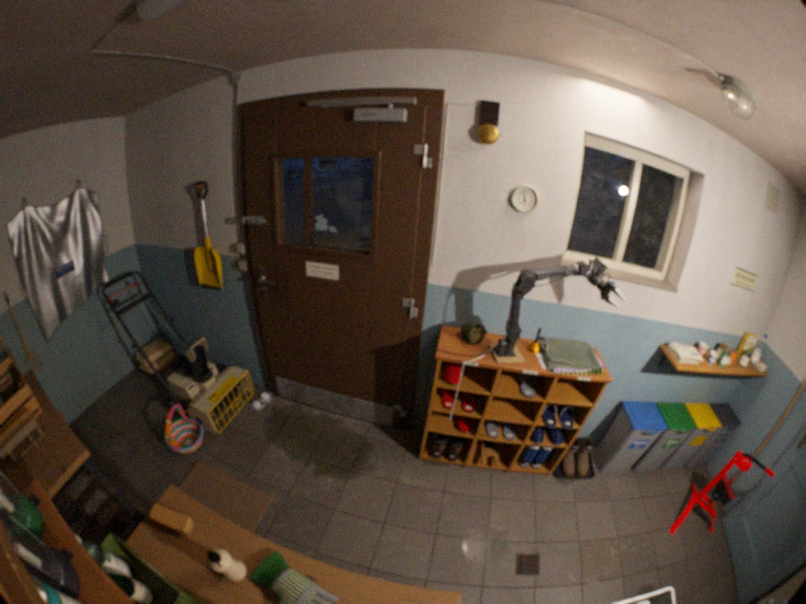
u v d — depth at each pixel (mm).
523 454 1691
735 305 1130
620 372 1538
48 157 988
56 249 1247
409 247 1481
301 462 1723
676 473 1413
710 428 1220
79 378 1536
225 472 1532
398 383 1861
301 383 2087
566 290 1436
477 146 1265
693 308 1248
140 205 1898
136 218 1969
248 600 432
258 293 1834
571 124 1105
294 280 1723
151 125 1569
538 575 1026
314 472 1667
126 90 1026
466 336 1528
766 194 788
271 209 1567
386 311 1662
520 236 1390
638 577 802
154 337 2461
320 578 543
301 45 1050
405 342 1718
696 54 392
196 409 1679
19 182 785
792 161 443
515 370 1359
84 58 452
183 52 828
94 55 479
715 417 1266
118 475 1209
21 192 829
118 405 1747
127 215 1945
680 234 1227
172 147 1610
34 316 1099
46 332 1197
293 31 879
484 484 1642
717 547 662
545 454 1613
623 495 1393
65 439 408
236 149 1503
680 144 949
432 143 1267
